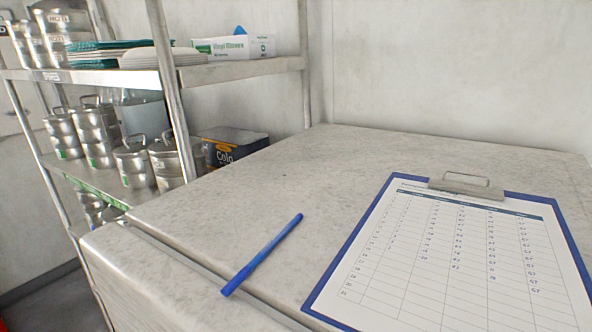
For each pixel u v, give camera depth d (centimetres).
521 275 27.0
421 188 44.0
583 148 56.7
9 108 191.2
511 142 63.2
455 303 24.5
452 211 37.7
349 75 79.6
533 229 33.4
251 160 59.5
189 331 24.9
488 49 60.0
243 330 24.0
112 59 69.6
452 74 65.3
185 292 28.1
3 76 107.9
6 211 199.2
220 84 110.4
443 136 70.9
